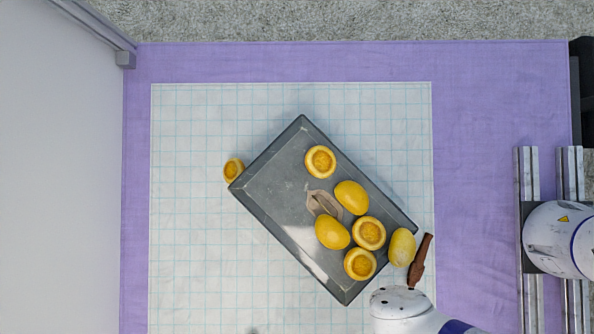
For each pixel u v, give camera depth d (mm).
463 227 766
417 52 785
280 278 763
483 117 777
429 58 784
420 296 436
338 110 779
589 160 1563
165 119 780
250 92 782
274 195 635
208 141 777
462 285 761
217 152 776
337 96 780
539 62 782
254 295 762
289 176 639
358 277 597
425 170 772
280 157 641
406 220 640
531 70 781
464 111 778
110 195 730
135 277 766
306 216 634
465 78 781
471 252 764
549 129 775
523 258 718
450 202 769
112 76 740
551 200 768
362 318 758
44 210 541
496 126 776
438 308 759
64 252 587
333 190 639
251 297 762
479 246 764
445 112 778
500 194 769
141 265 767
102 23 661
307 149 643
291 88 782
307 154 607
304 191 637
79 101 629
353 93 780
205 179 774
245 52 787
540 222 681
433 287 760
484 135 775
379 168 773
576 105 780
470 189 770
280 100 781
